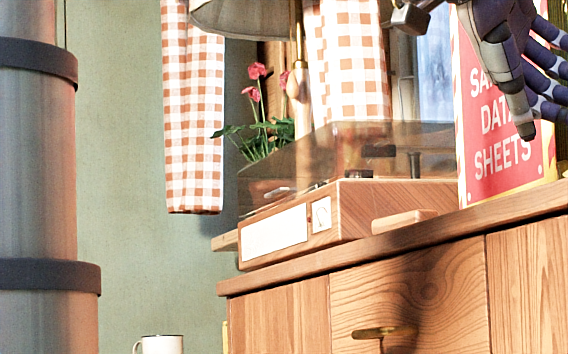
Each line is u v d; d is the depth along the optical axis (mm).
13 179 749
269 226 1952
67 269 751
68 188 783
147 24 3345
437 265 1396
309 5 2351
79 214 3239
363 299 1582
